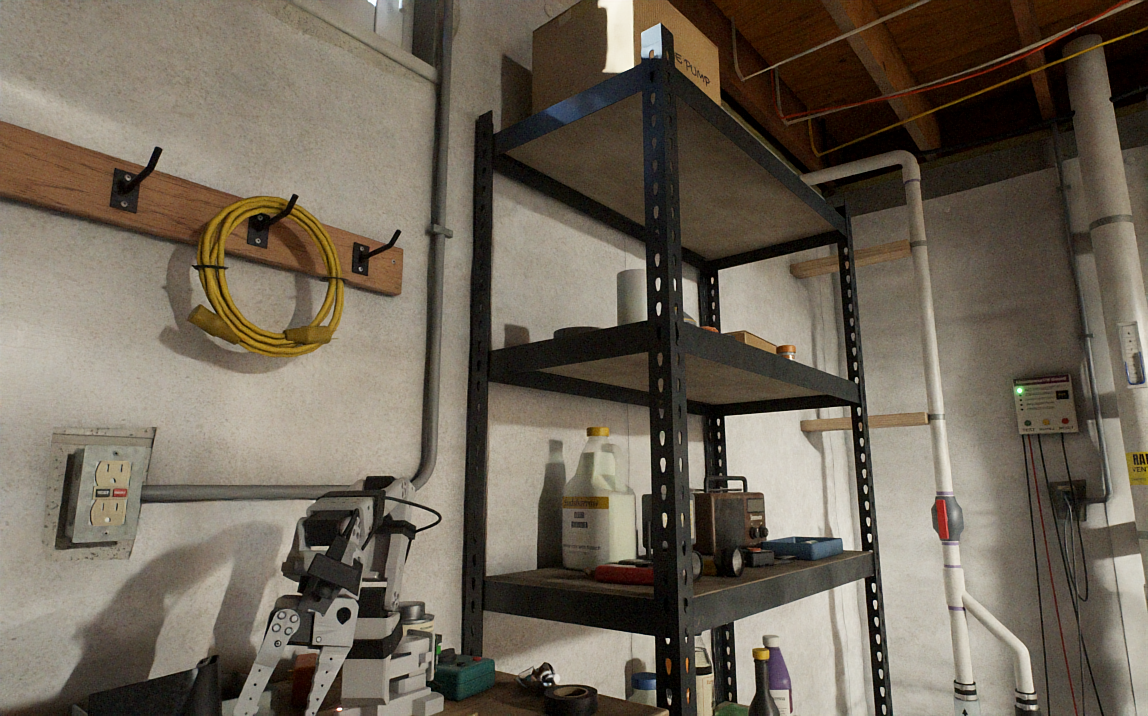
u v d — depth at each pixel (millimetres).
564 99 1277
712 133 1281
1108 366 2286
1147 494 2037
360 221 1102
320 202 1047
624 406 1616
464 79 1331
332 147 1080
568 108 1184
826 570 1338
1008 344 2478
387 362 1110
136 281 837
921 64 2521
